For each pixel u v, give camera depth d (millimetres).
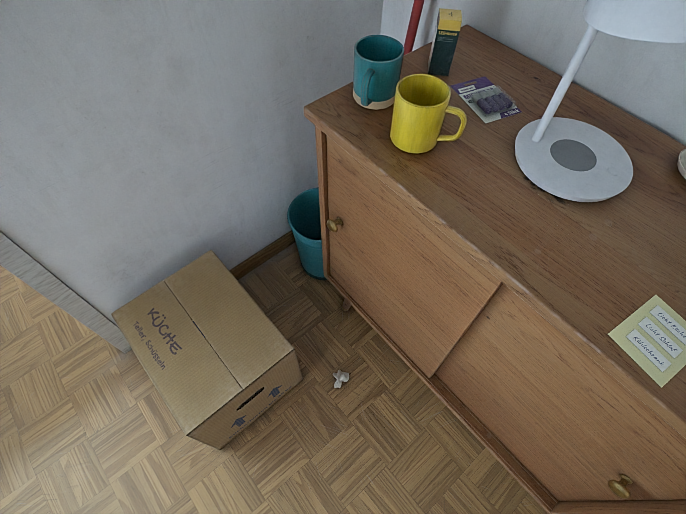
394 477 1139
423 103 659
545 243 567
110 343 1334
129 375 1279
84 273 991
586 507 797
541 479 926
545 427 779
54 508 1078
